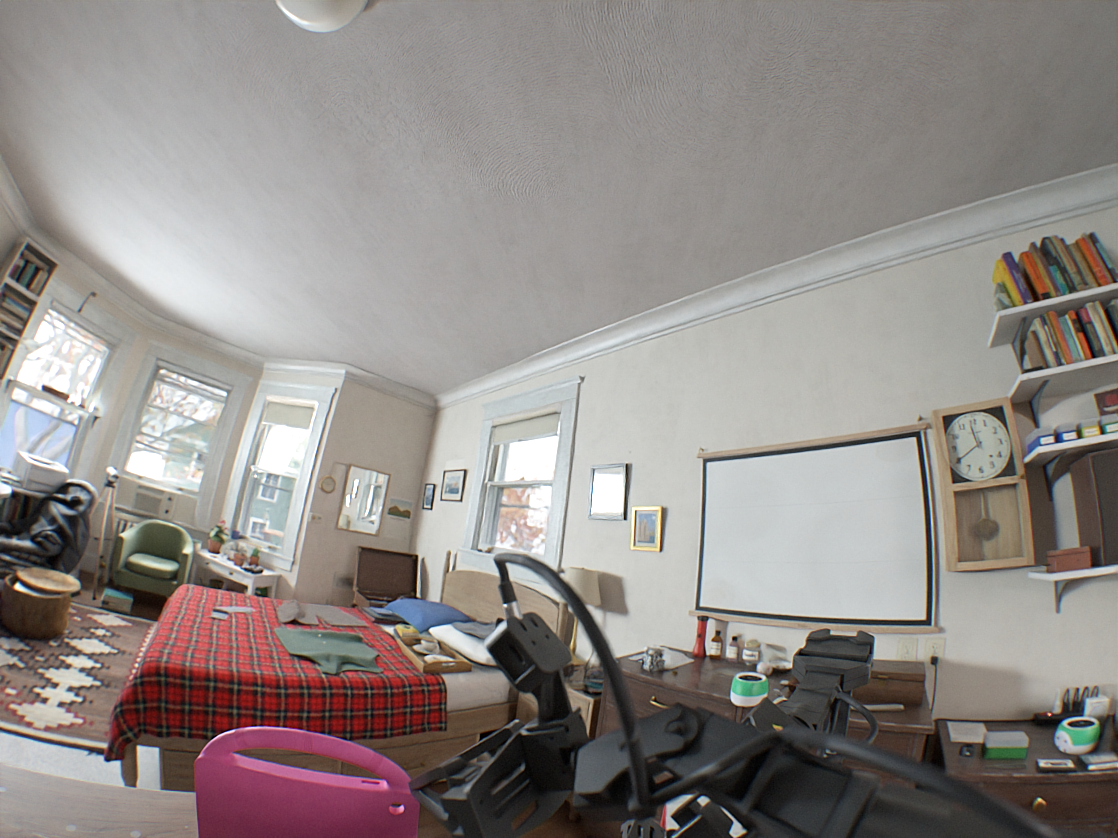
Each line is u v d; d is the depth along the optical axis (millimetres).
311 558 3120
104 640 1346
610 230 1676
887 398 1242
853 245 1398
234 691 941
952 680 737
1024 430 797
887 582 1036
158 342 2911
